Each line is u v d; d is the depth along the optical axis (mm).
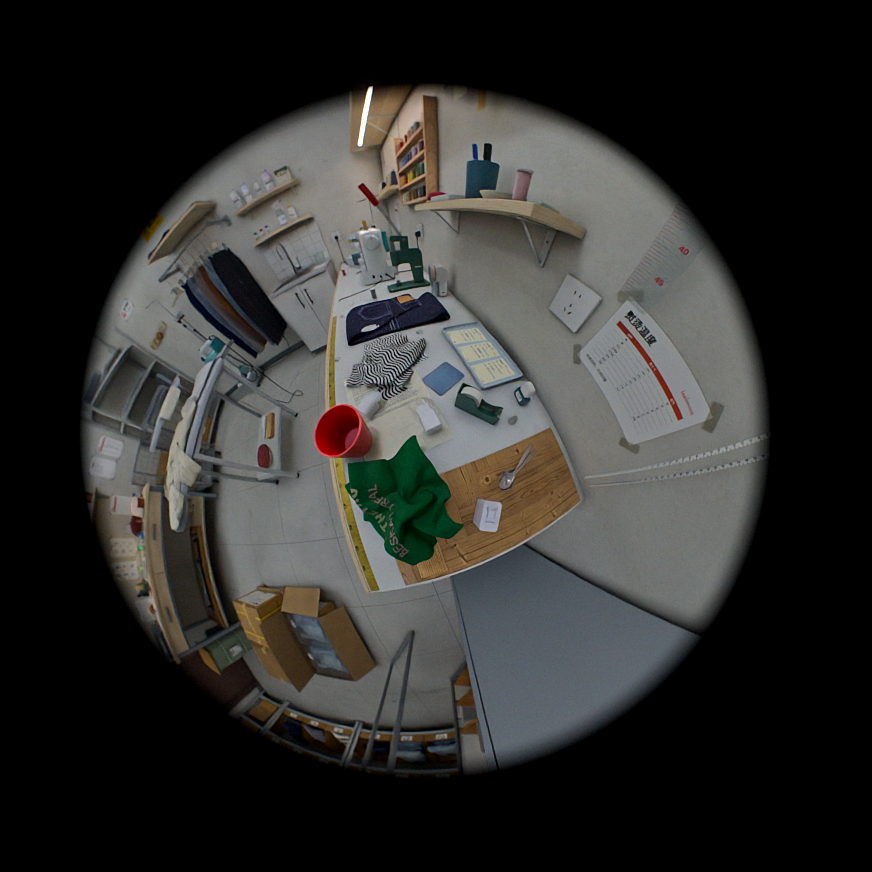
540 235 138
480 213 200
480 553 259
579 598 190
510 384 389
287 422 1254
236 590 601
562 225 75
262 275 689
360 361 440
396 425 362
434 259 549
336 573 816
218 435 1285
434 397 383
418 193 262
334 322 541
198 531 615
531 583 352
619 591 121
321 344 1432
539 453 321
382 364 384
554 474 301
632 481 135
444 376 401
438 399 381
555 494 285
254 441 1208
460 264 415
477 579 510
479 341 443
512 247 210
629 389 136
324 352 1544
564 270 150
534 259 188
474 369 404
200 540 563
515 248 206
